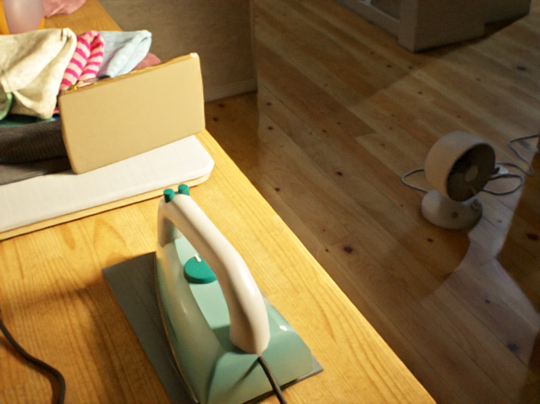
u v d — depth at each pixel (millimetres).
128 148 993
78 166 961
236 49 3033
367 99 3069
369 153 2696
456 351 1858
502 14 3774
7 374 722
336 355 730
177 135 1033
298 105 3040
